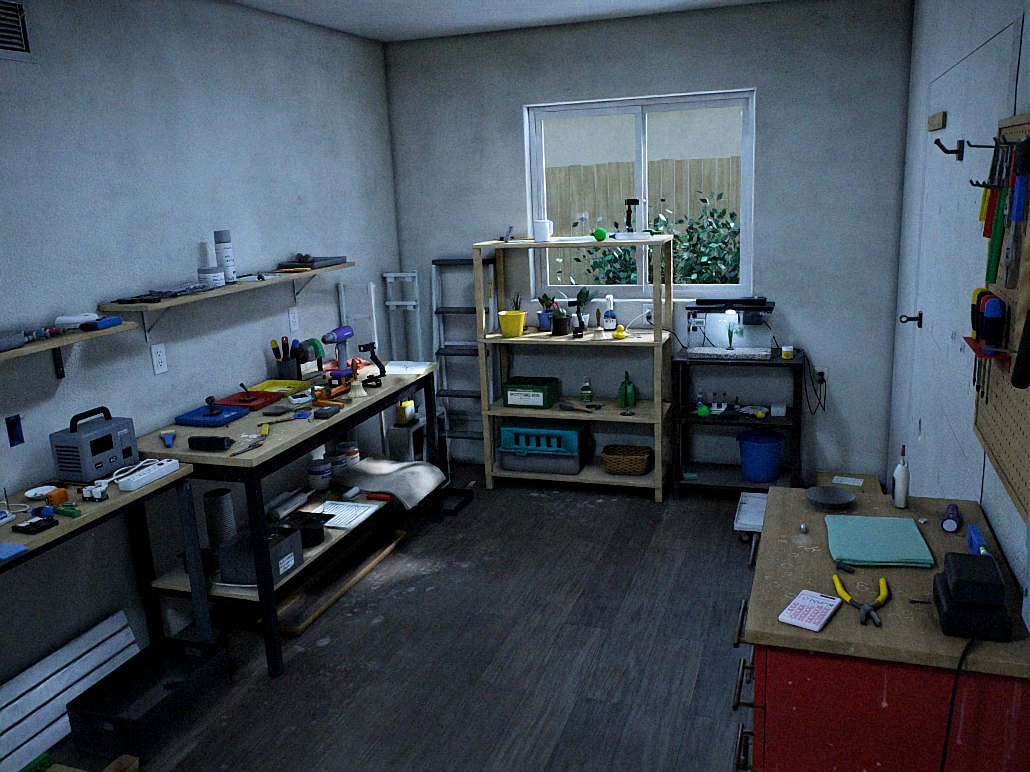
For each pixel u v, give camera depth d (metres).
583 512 4.416
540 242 4.428
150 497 2.739
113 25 2.991
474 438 4.950
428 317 5.121
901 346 3.941
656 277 4.227
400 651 3.190
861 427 4.463
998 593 1.364
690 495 4.578
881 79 4.058
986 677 1.351
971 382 2.131
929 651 1.358
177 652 3.050
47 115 2.750
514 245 4.421
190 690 2.802
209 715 2.855
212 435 3.141
